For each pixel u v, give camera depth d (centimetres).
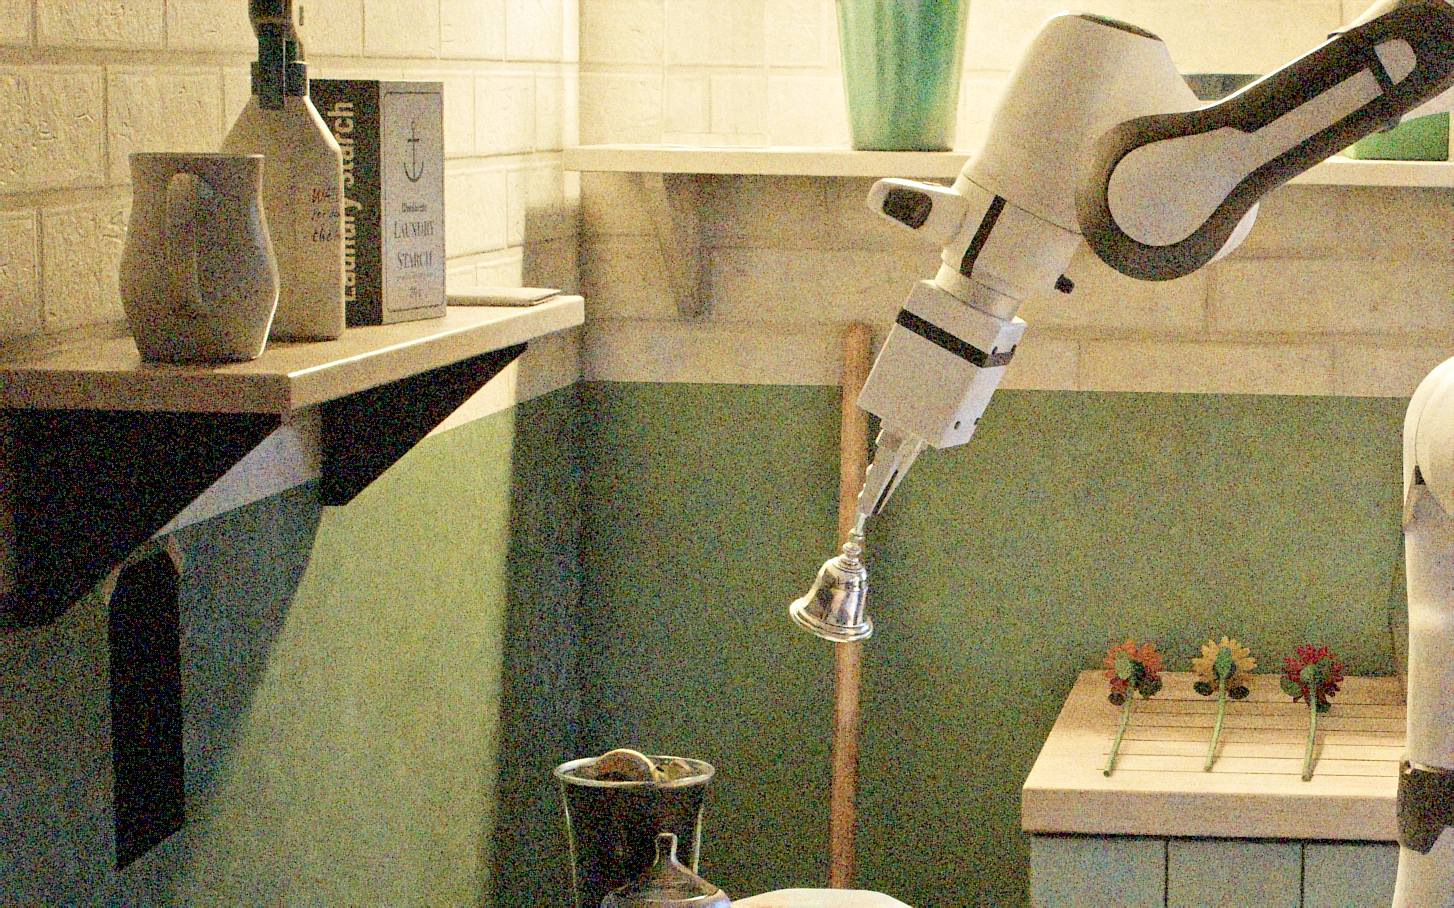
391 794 284.8
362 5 271.4
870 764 353.9
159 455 203.0
